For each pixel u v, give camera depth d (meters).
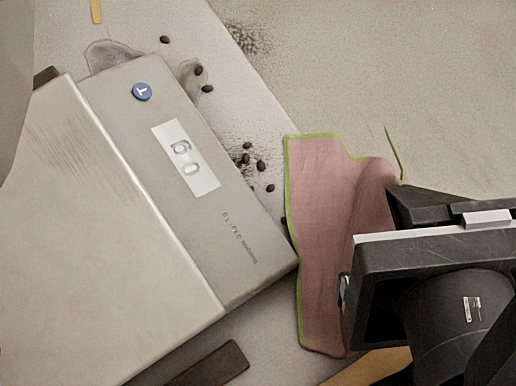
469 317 0.376
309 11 1.731
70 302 0.671
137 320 0.668
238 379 0.741
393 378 0.742
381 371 0.490
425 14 1.732
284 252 0.729
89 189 0.691
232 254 0.709
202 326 0.668
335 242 0.766
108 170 0.695
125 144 0.718
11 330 0.666
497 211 0.405
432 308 0.387
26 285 0.674
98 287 0.674
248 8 1.732
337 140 0.789
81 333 0.666
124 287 0.674
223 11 1.730
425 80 1.701
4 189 0.691
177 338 0.666
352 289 0.414
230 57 0.806
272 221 0.739
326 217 0.771
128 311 0.670
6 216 0.686
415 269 0.389
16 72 0.240
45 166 0.695
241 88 0.799
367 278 0.389
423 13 1.732
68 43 0.808
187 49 0.807
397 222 0.486
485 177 1.659
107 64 0.803
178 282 0.675
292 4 1.735
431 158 1.666
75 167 0.695
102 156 0.697
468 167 1.663
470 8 1.735
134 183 0.692
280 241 0.733
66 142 0.700
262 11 1.731
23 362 0.661
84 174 0.694
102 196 0.690
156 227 0.685
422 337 0.387
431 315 0.386
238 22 1.725
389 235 0.401
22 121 0.252
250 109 0.795
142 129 0.730
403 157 1.666
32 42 0.257
